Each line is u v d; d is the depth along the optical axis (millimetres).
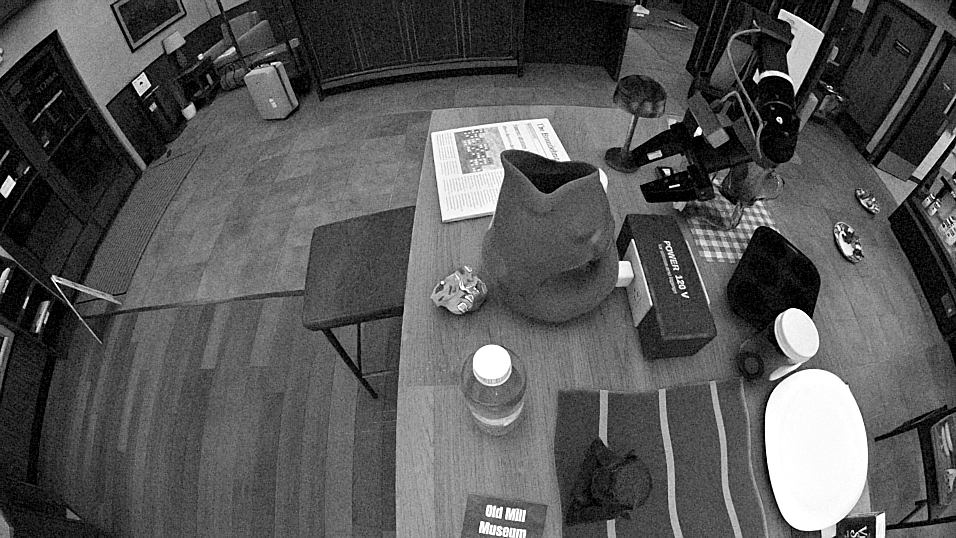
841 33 2117
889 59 1639
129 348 1457
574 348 506
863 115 2396
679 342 440
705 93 619
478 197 631
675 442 439
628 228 523
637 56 2991
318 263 902
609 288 448
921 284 1722
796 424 429
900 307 1607
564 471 425
